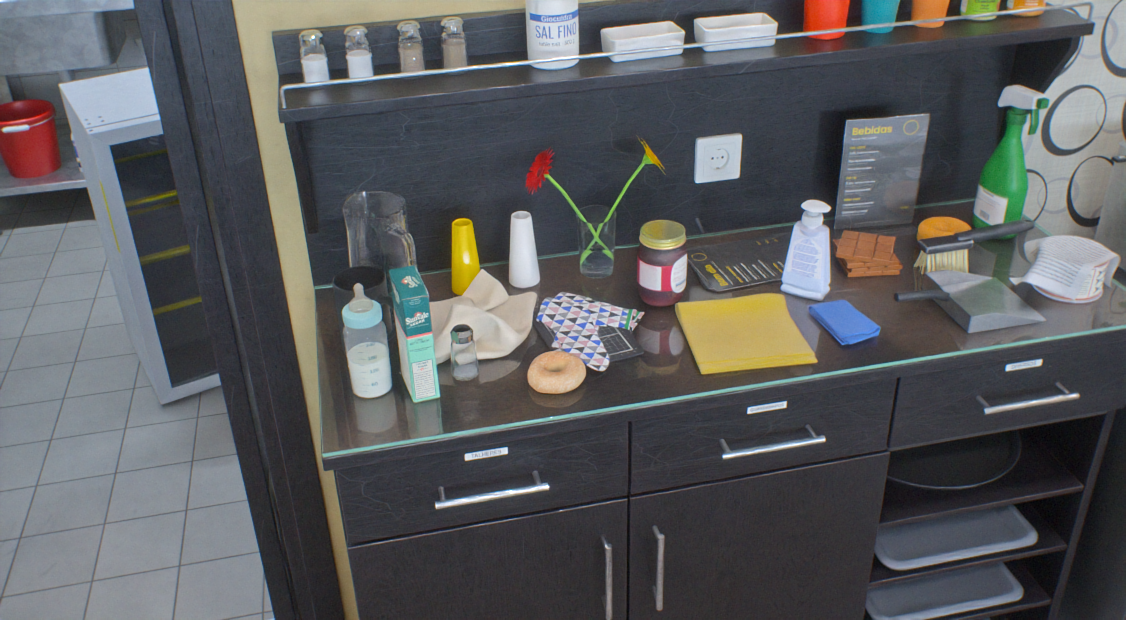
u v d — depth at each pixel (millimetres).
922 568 1907
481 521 1591
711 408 1572
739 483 1659
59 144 4395
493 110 1751
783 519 1719
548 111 1773
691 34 1754
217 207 1757
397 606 1628
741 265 1841
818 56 1654
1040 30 1718
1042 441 1978
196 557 2565
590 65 1635
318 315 1763
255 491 2116
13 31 3832
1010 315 1644
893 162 1884
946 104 1935
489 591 1655
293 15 1638
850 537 1775
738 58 1640
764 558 1754
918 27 1745
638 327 1699
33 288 3739
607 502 1619
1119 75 2023
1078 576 2061
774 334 1641
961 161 2003
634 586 1720
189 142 1748
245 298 1848
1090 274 1686
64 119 4627
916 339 1643
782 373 1576
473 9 1694
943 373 1640
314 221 1757
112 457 2908
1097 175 2128
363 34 1562
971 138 1983
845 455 1680
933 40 1686
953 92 1926
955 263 1809
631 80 1606
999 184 1858
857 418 1646
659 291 1709
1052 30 1723
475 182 1807
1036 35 1721
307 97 1551
